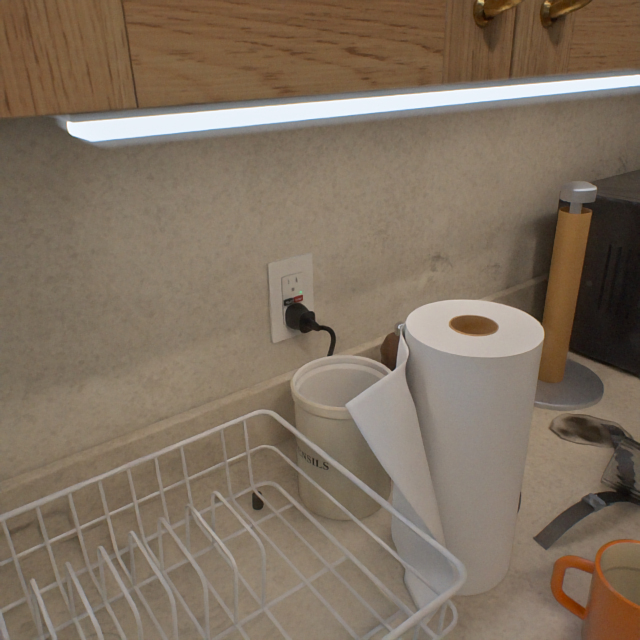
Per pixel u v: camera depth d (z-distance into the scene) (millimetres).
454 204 939
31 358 612
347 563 648
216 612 594
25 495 636
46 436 650
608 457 804
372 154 803
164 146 625
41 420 640
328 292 836
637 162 1255
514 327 540
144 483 725
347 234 822
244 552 665
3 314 582
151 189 632
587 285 1005
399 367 508
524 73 433
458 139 896
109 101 266
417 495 517
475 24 388
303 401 653
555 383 959
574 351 1081
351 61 338
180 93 285
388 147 816
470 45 391
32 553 663
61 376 638
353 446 659
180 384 734
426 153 865
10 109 244
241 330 764
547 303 920
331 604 600
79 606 604
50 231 583
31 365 615
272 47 306
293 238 767
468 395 507
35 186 562
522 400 520
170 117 368
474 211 975
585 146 1114
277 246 756
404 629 435
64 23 246
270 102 393
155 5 265
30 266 583
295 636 568
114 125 349
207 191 672
